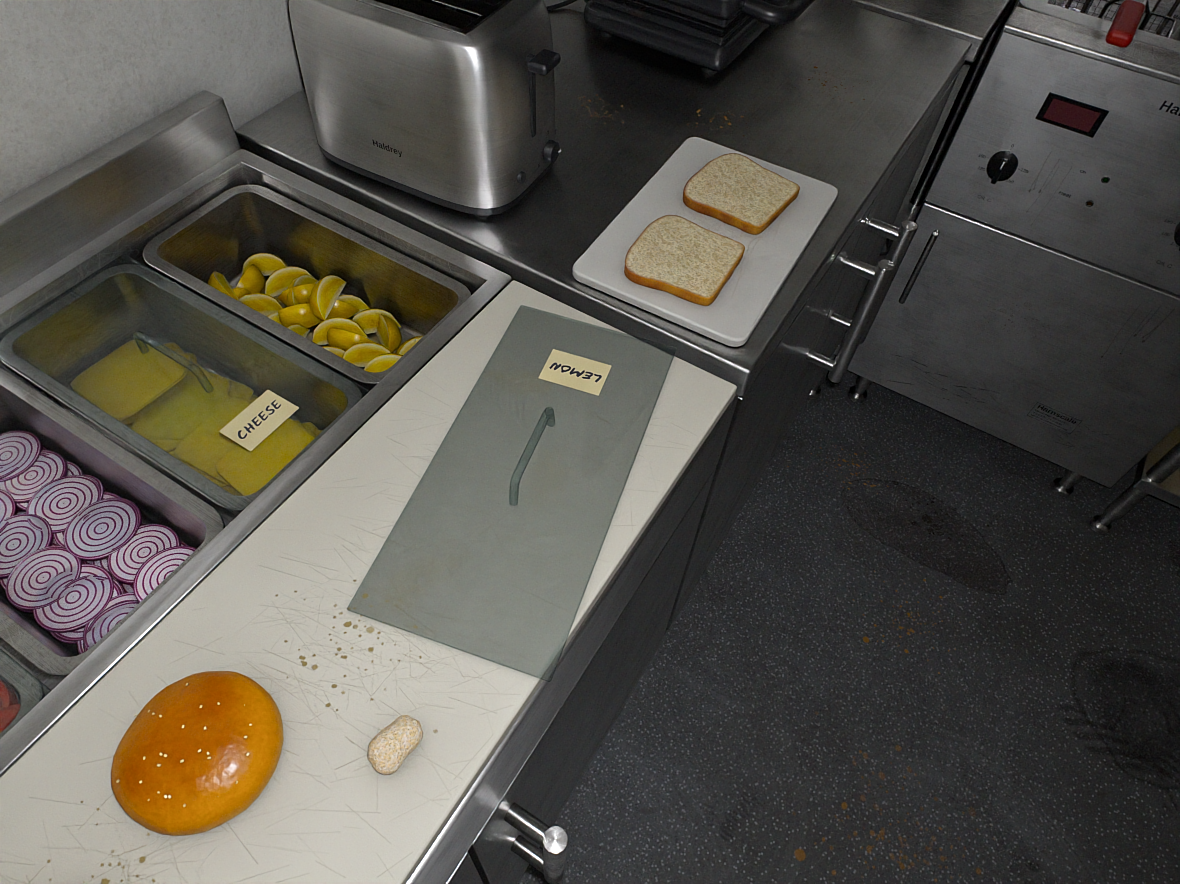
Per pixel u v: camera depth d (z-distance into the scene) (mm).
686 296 788
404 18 749
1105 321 1401
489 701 557
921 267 1477
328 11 761
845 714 1466
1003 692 1506
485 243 849
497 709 553
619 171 938
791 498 1748
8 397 750
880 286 1013
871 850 1330
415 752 534
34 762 519
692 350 778
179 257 886
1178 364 1384
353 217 875
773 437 1314
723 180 897
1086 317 1415
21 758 520
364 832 503
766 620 1571
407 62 754
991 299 1490
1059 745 1451
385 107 807
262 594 596
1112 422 1531
